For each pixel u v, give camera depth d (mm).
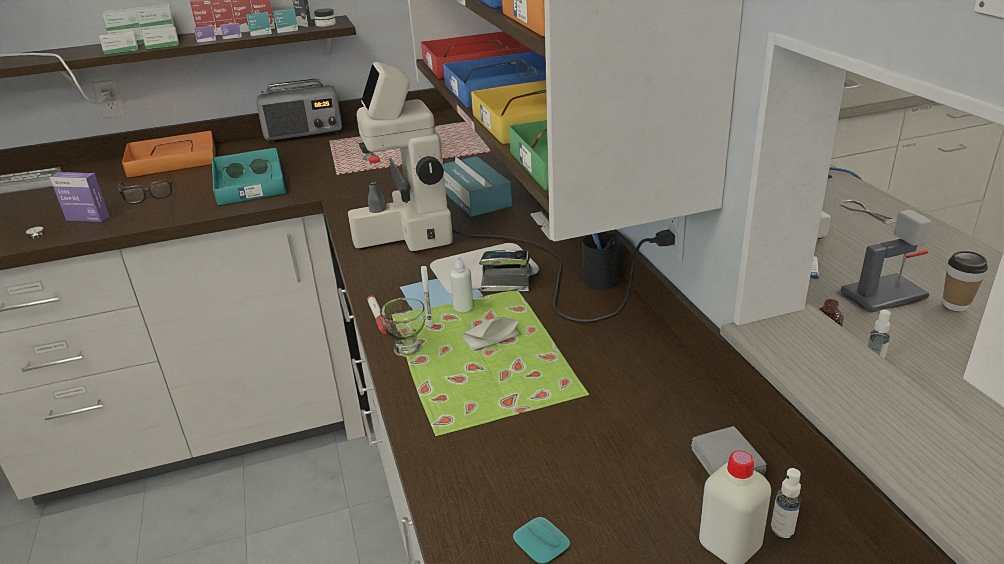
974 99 765
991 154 2865
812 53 973
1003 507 922
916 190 2832
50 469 2275
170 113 2496
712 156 1207
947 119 2714
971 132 2780
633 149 1156
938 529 900
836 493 1088
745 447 1161
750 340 1243
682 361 1401
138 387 2238
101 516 2352
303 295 2262
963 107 776
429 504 1133
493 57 1754
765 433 1226
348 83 2627
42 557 2226
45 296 2028
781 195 1175
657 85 1117
